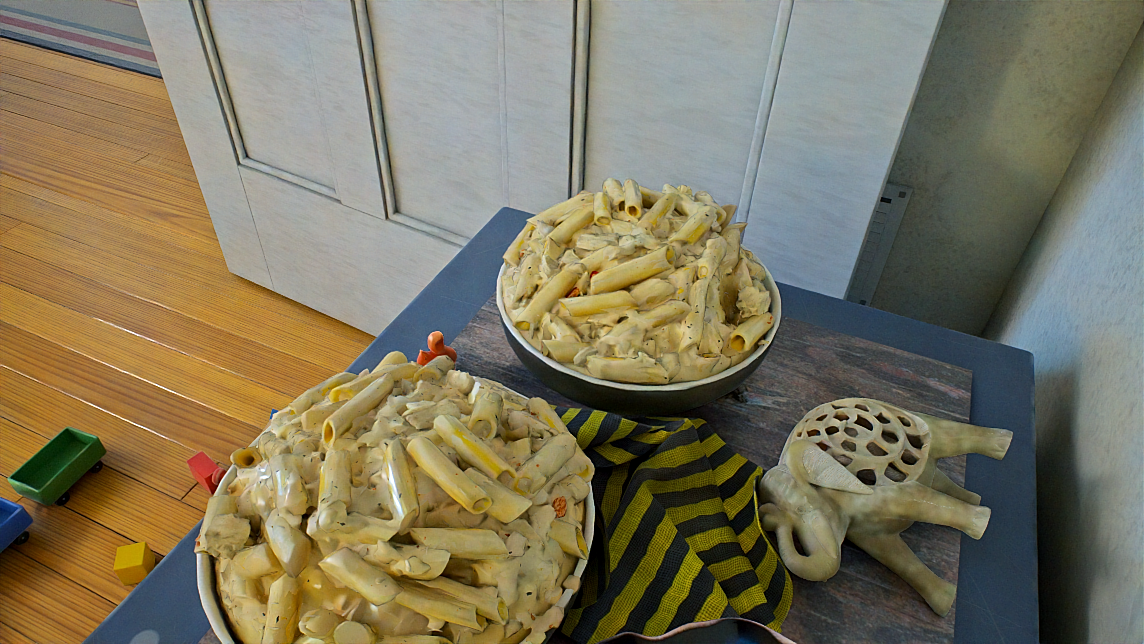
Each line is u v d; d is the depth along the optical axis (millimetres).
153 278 1262
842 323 535
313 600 296
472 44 770
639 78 699
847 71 593
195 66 995
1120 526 386
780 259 722
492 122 816
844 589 377
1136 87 578
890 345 519
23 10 2126
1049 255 669
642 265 417
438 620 288
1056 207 696
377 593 272
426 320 525
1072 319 556
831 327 531
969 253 789
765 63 634
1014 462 445
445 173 896
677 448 404
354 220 1016
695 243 439
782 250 715
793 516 373
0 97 1737
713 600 356
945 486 405
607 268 429
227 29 941
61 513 920
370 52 838
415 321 524
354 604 290
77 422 1027
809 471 376
